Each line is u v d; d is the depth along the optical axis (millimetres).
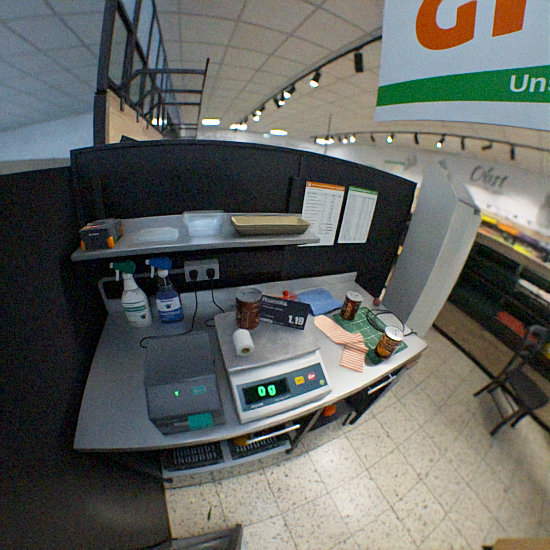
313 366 543
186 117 5711
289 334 606
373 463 904
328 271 1114
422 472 781
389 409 1262
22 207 258
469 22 208
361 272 1232
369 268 1246
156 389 365
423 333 1615
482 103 295
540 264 1168
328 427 1159
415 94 478
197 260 778
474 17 190
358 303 805
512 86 206
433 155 5066
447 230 923
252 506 683
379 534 504
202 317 786
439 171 897
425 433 1035
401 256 1258
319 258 1043
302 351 551
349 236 1035
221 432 415
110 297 723
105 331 620
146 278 730
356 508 660
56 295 398
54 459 205
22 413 181
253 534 543
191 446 820
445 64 335
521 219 2950
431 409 1209
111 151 492
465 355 1715
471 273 1868
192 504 640
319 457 969
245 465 901
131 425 370
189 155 607
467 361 1632
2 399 149
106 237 478
